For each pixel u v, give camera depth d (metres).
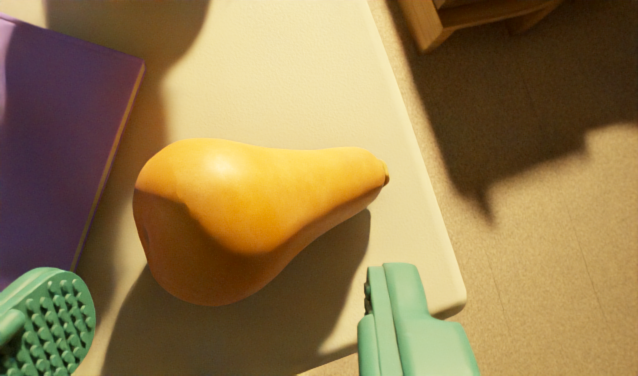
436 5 0.918
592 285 1.077
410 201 0.214
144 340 0.189
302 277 0.202
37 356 0.095
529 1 0.960
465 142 1.052
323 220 0.165
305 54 0.212
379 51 0.220
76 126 0.182
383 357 0.061
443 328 0.064
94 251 0.189
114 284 0.189
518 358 1.025
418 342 0.061
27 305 0.092
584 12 1.141
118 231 0.191
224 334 0.194
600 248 1.090
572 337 1.055
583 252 1.081
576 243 1.080
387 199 0.212
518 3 0.956
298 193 0.152
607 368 1.061
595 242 1.090
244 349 0.195
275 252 0.145
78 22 0.196
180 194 0.132
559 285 1.061
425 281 0.212
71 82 0.183
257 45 0.209
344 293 0.205
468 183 1.043
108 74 0.186
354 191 0.173
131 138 0.196
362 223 0.209
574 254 1.076
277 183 0.146
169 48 0.202
